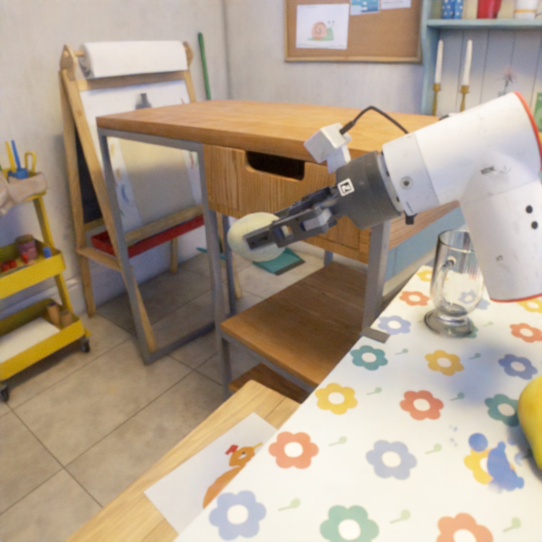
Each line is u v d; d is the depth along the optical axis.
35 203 1.514
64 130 1.457
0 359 1.486
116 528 0.621
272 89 2.282
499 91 1.577
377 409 0.457
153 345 1.713
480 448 0.398
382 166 0.396
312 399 0.476
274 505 0.357
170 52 1.572
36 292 1.812
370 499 0.358
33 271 1.417
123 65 1.422
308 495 0.365
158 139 1.001
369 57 1.865
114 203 1.350
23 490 1.139
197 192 1.854
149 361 1.673
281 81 2.227
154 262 2.336
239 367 1.650
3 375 1.408
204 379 1.590
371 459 0.397
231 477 0.710
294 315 1.125
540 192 0.346
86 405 1.465
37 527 1.038
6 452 1.262
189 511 0.650
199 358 1.705
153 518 0.638
